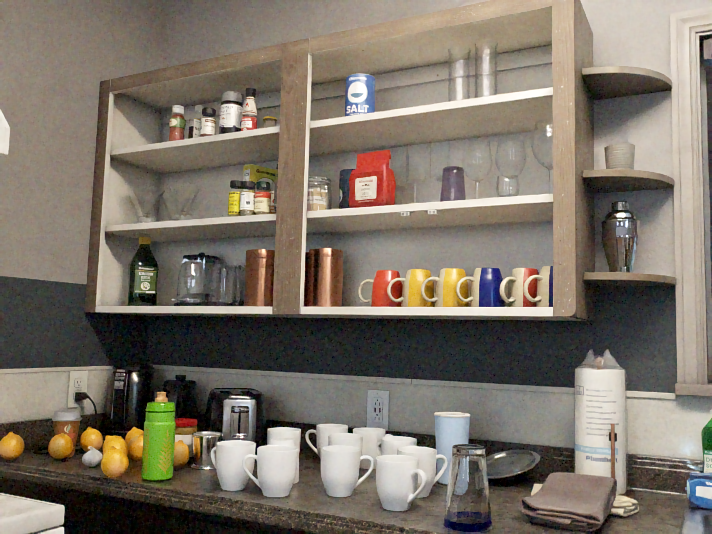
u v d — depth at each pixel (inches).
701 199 65.93
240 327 89.46
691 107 66.87
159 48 100.01
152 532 62.00
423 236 78.60
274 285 73.96
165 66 100.48
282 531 56.28
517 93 64.47
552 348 70.96
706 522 56.40
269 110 90.57
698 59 67.33
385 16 84.22
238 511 56.81
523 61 74.78
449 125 72.70
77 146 86.56
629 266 64.41
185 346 93.36
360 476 68.52
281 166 75.14
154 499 61.02
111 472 63.34
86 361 87.03
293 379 84.67
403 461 57.96
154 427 63.98
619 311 68.34
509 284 66.13
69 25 85.90
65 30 85.34
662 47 69.04
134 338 94.36
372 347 80.43
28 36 80.64
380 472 55.37
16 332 78.35
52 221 83.00
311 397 83.23
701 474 58.53
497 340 73.70
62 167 84.47
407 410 77.36
